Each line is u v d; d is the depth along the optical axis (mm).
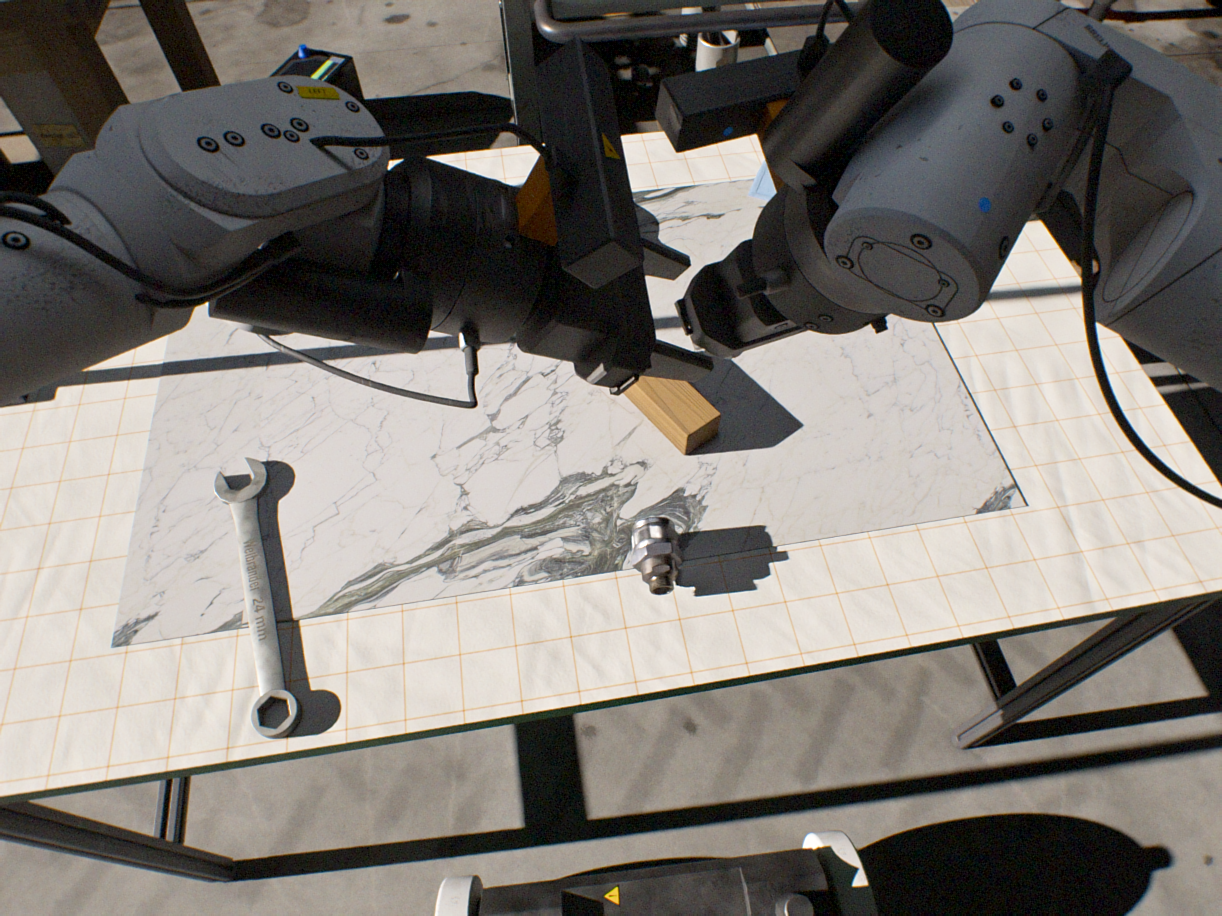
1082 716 1336
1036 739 1316
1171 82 281
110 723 638
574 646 675
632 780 1284
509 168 1028
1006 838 1232
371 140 327
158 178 287
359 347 858
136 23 2587
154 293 296
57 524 740
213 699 650
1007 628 682
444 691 654
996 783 1278
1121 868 1206
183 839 1062
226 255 306
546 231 402
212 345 860
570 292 433
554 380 832
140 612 690
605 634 681
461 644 676
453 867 1213
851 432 795
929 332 868
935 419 803
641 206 983
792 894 985
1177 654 1394
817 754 1305
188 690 654
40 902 1181
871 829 1241
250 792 1273
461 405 407
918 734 1322
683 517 742
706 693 1362
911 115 293
